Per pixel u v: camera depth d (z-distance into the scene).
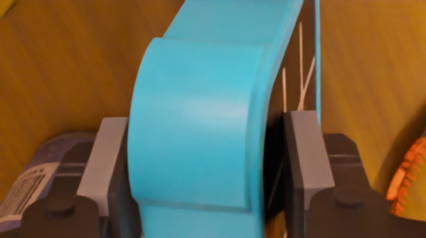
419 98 0.217
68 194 0.137
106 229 0.137
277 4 0.169
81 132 0.249
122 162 0.150
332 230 0.123
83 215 0.130
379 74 0.216
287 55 0.167
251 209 0.148
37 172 0.236
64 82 0.242
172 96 0.146
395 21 0.206
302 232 0.141
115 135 0.161
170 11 0.220
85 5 0.226
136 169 0.147
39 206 0.134
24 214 0.131
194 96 0.145
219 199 0.146
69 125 0.251
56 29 0.232
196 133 0.144
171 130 0.145
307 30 0.191
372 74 0.216
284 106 0.168
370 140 0.228
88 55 0.235
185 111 0.144
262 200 0.151
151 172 0.147
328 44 0.215
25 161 0.263
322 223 0.125
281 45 0.158
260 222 0.151
